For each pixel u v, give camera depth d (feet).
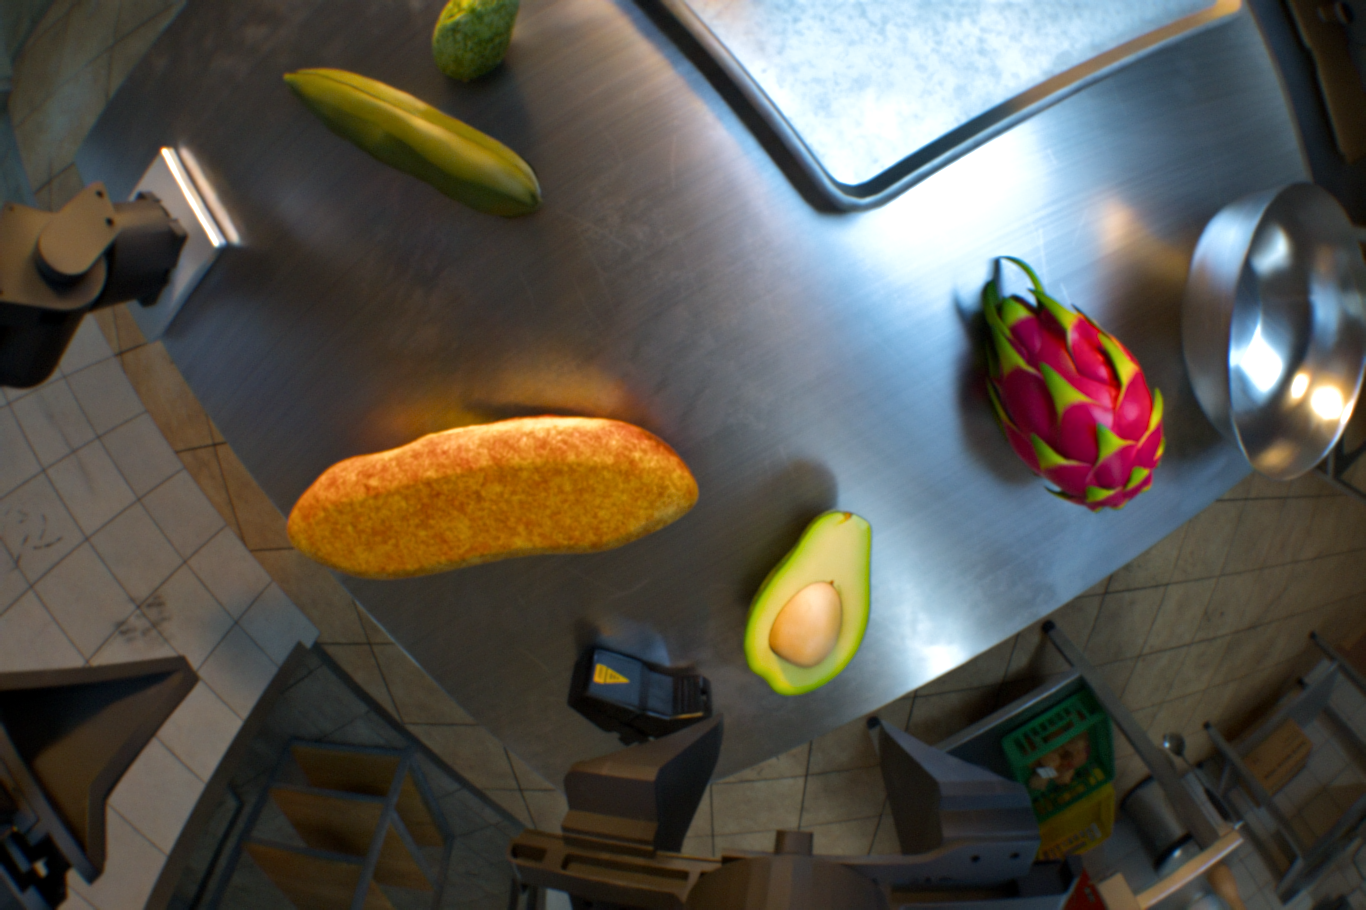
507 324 0.919
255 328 0.848
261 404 0.918
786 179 0.847
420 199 0.798
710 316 0.947
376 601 1.144
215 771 2.863
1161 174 0.834
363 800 4.544
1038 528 1.202
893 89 0.769
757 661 1.133
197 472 3.709
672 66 0.741
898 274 0.933
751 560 1.173
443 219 0.821
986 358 1.014
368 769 5.104
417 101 0.658
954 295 0.955
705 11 0.690
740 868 0.433
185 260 0.720
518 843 0.533
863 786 6.037
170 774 2.503
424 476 0.851
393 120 0.641
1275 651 6.214
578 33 0.696
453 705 5.016
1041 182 0.855
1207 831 2.788
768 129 0.804
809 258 0.912
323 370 0.909
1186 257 0.920
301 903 4.232
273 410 0.927
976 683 5.453
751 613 1.093
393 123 0.643
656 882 0.509
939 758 0.572
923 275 0.935
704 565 1.169
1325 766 5.530
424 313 0.891
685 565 1.165
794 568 1.071
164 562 3.172
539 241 0.861
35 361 0.430
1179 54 0.690
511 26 0.604
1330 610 6.087
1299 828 5.229
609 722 1.157
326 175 0.745
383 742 5.209
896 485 1.123
